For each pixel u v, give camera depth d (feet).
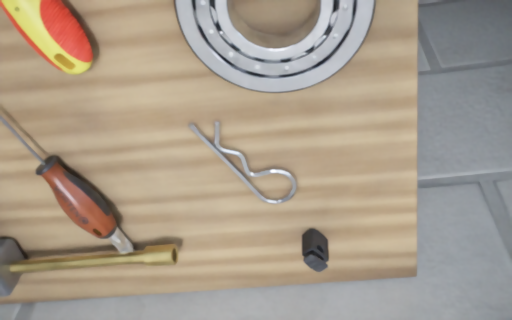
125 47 1.085
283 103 1.143
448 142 1.918
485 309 1.357
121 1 1.024
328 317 1.424
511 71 2.207
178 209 1.360
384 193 1.282
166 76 1.121
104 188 1.331
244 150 1.229
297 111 1.154
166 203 1.350
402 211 1.315
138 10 1.033
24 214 1.408
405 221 1.335
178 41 1.069
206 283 1.538
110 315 1.569
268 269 1.482
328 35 0.975
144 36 1.067
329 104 1.137
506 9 2.668
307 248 1.318
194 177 1.290
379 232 1.365
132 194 1.338
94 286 1.580
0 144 1.265
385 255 1.417
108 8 1.035
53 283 1.584
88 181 1.320
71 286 1.587
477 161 1.810
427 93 2.192
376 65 1.074
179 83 1.129
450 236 1.567
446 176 1.785
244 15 1.026
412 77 1.085
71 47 1.003
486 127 1.946
